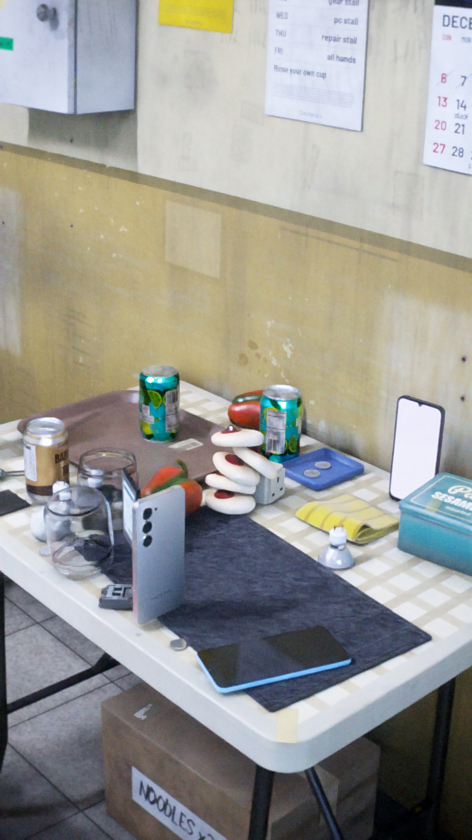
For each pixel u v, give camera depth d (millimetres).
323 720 1169
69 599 1382
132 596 1357
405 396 1597
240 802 1686
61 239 2312
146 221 2081
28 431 1570
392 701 1235
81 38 1893
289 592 1403
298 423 1743
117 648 1323
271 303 1879
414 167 1582
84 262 2268
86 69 1923
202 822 1775
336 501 1636
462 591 1424
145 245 2101
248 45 1767
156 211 2051
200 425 1864
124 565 1448
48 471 1577
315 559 1491
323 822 1755
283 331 1874
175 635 1311
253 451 1574
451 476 1570
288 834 1689
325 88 1664
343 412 1815
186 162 1954
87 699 2343
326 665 1244
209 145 1898
